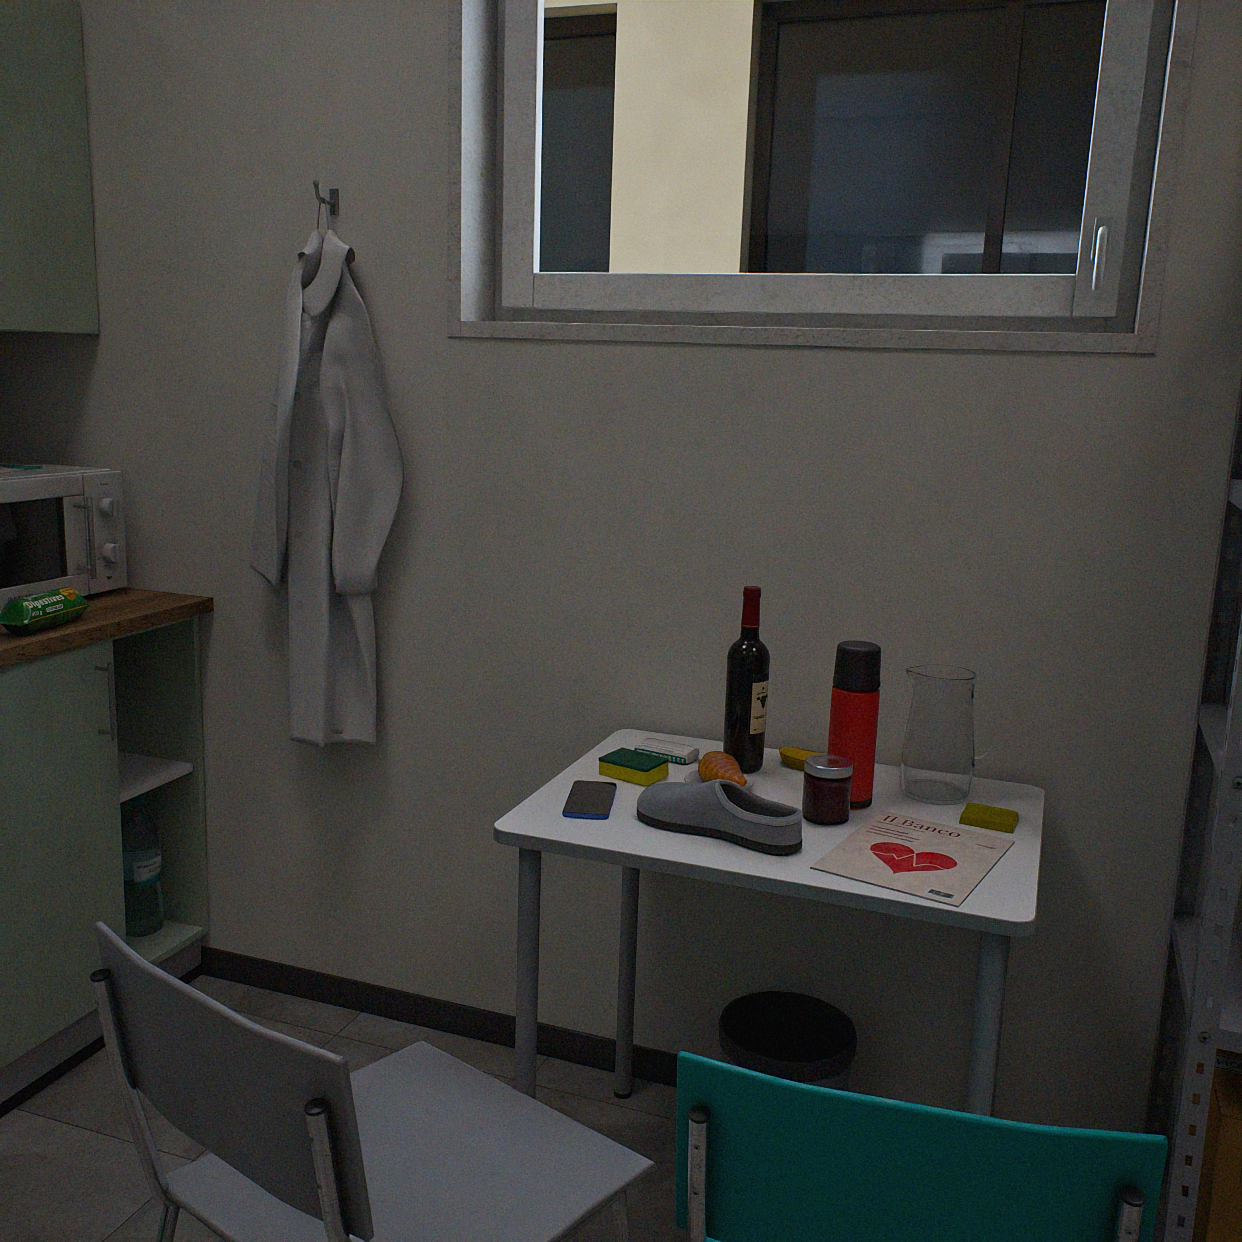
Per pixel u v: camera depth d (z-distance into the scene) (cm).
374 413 241.3
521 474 236.6
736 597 225.8
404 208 235.5
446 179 231.4
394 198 235.8
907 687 217.6
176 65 247.4
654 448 226.3
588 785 200.2
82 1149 223.1
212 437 260.1
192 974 282.7
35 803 228.4
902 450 210.8
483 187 238.4
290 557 246.7
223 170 247.8
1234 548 194.9
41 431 275.7
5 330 244.5
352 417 239.4
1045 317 212.3
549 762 245.4
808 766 188.2
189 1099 128.8
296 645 249.4
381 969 268.8
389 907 265.2
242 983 282.1
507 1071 250.9
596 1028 252.3
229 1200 144.5
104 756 243.8
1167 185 189.8
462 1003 262.9
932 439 208.8
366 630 248.4
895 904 162.8
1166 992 210.5
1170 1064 212.4
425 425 242.0
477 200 236.6
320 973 274.0
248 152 245.1
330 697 250.0
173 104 249.2
